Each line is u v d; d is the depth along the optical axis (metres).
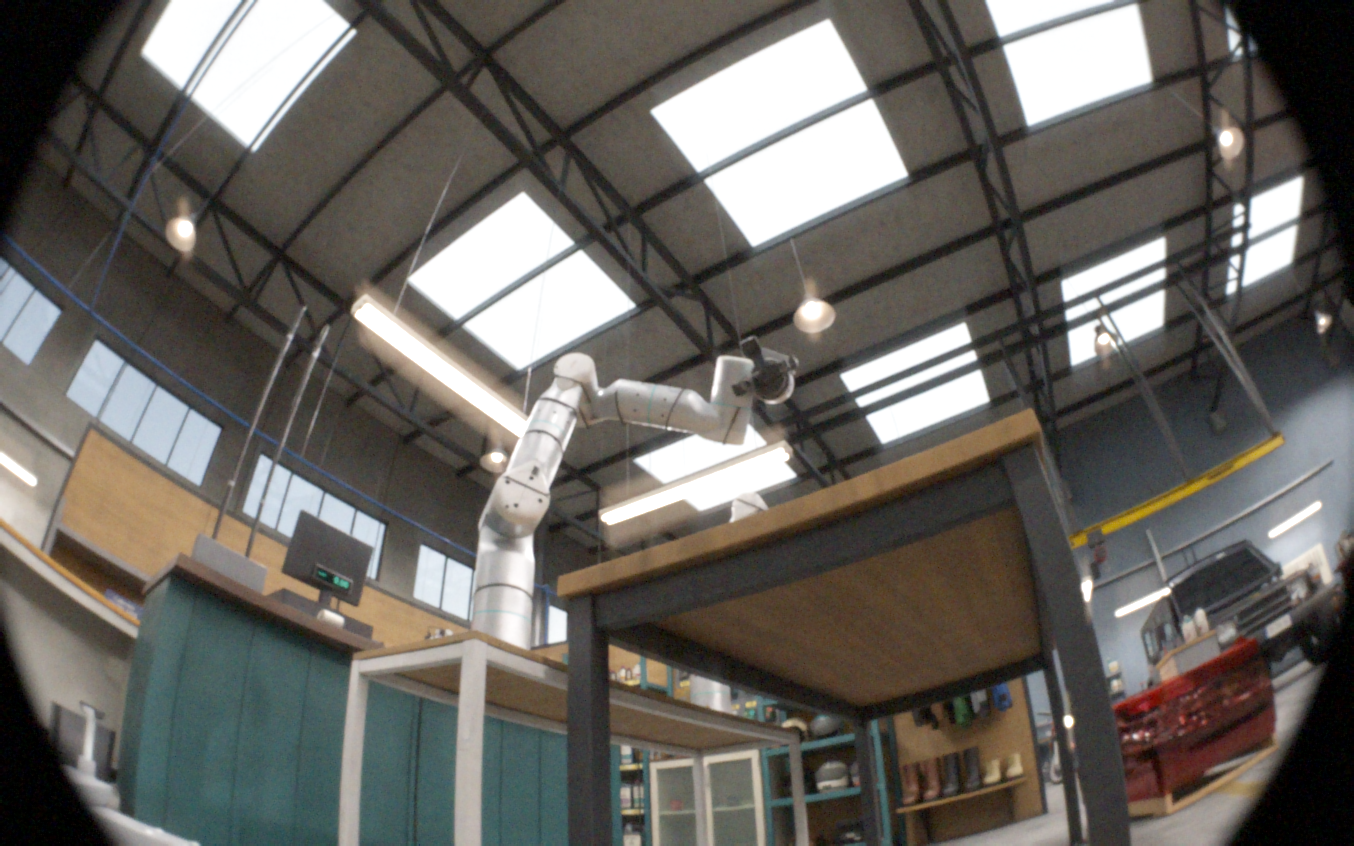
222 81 5.050
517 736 2.476
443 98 5.842
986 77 5.674
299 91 5.455
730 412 1.520
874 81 5.873
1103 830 0.433
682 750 1.870
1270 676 4.559
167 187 5.930
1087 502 10.264
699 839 1.759
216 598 1.572
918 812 3.009
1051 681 1.703
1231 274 7.744
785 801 3.411
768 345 9.234
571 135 6.250
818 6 5.184
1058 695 1.662
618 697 1.159
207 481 6.880
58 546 2.321
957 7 5.012
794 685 1.623
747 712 4.271
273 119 5.478
